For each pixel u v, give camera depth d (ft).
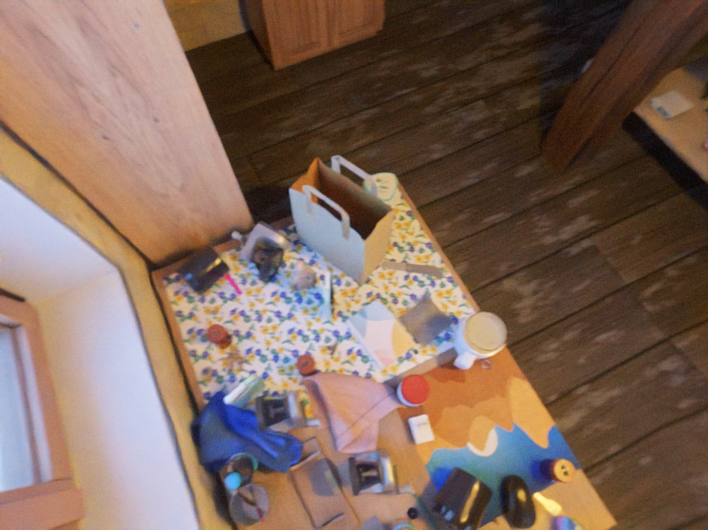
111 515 2.684
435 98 8.207
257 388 3.232
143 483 2.747
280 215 7.239
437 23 8.960
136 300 3.265
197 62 8.523
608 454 5.865
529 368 6.291
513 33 8.859
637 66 5.584
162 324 3.688
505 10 9.103
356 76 8.405
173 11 7.921
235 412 3.232
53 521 2.340
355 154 7.714
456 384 3.462
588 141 6.814
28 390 2.682
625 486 5.725
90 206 3.241
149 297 3.629
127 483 2.748
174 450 2.849
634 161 7.671
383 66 8.505
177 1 7.803
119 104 2.518
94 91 2.390
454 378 3.480
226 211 3.842
